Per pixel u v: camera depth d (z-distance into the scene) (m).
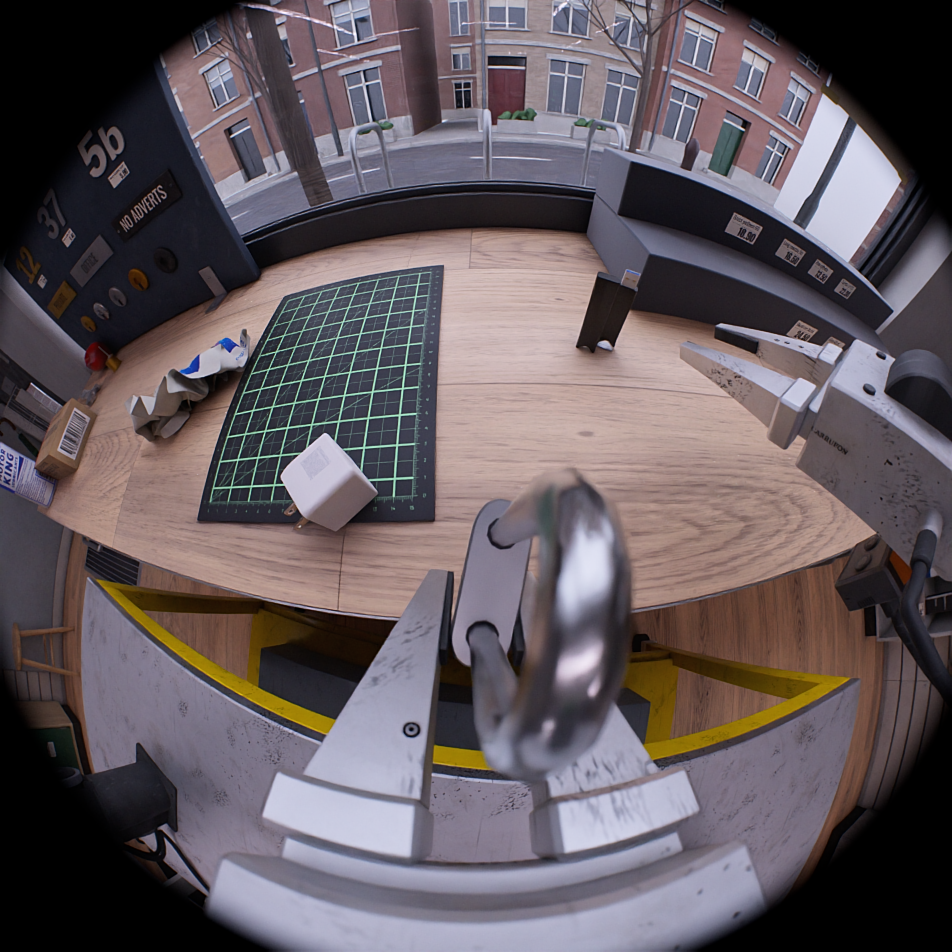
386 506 0.183
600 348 0.239
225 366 0.215
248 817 0.088
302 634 0.512
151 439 0.209
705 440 0.201
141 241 0.176
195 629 0.666
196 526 0.179
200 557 0.169
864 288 0.174
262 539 0.177
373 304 0.268
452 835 0.104
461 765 0.144
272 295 0.305
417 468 0.193
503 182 0.292
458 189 0.297
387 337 0.245
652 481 0.189
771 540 0.166
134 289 0.240
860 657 0.476
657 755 0.138
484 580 0.078
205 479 0.196
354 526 0.181
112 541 0.168
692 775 0.111
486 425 0.208
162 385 0.171
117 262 0.177
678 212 0.215
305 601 0.161
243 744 0.122
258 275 0.325
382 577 0.168
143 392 0.257
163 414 0.186
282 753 0.125
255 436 0.208
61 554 0.630
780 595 0.677
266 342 0.257
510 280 0.282
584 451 0.199
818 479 0.079
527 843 0.100
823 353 0.083
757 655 0.608
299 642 0.504
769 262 0.230
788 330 0.234
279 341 0.255
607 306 0.189
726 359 0.114
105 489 0.194
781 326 0.232
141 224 0.152
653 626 0.693
